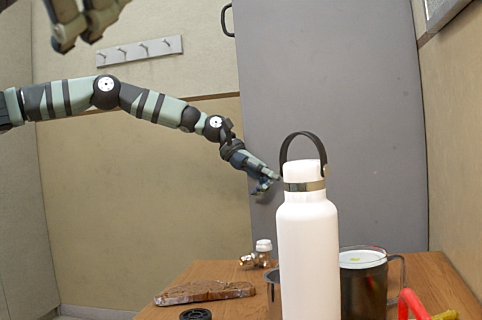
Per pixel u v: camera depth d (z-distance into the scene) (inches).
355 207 39.10
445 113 29.20
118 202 85.77
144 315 25.82
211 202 80.80
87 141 86.43
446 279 26.09
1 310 72.42
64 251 90.51
